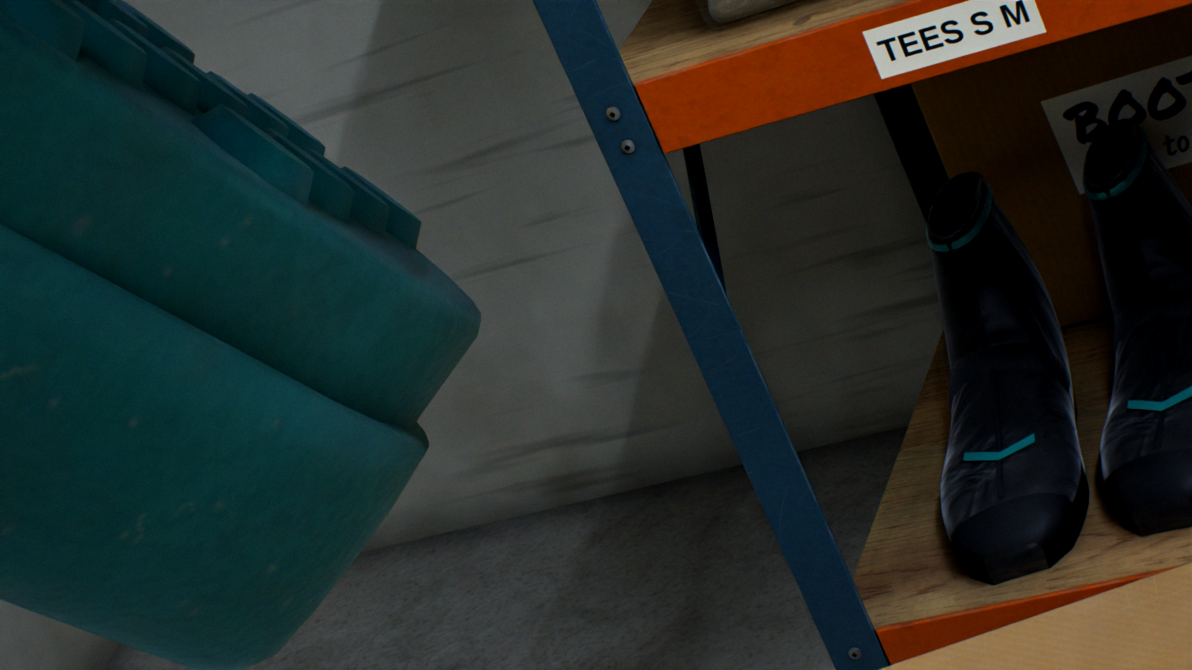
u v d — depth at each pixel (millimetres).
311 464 64
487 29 2244
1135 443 1770
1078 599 1730
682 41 1680
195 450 61
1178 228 1849
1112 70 1932
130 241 57
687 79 1631
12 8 54
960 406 1875
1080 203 1990
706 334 1714
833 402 2324
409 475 69
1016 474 1796
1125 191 1828
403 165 2330
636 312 2336
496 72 2261
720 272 1783
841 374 2309
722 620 2161
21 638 2464
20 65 53
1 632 2442
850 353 2296
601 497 2438
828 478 2292
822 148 2211
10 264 55
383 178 2342
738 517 2299
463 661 2280
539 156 2289
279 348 63
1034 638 1451
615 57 1638
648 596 2245
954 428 1871
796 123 2207
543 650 2239
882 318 2271
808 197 2236
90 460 59
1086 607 1456
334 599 2483
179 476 61
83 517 60
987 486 1800
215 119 61
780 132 2215
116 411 59
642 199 1680
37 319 56
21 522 59
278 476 64
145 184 57
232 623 67
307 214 61
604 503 2425
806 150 2216
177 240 58
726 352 1716
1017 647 1451
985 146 1991
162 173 57
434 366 68
